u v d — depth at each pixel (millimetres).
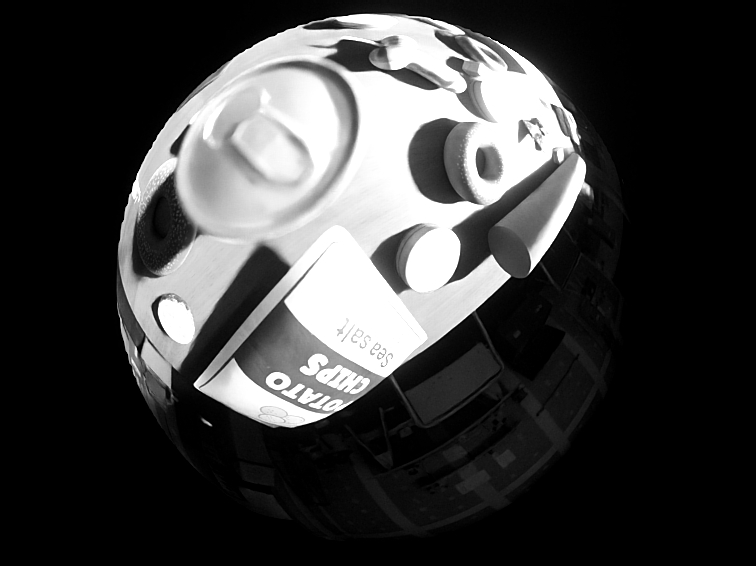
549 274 793
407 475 1696
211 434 1278
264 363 137
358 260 158
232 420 1003
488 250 289
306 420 187
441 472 1581
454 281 285
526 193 273
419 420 639
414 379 2051
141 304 84
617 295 1457
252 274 163
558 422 1183
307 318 142
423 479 1571
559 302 2545
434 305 290
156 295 104
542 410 1554
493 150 170
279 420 176
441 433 2072
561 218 218
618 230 2234
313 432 1917
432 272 224
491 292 355
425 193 198
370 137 148
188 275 127
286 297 139
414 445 2061
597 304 1894
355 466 1983
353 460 2074
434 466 1699
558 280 776
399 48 71
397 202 191
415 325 229
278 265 171
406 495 1392
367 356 183
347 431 2232
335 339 156
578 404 1094
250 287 167
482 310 1952
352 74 104
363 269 162
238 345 138
